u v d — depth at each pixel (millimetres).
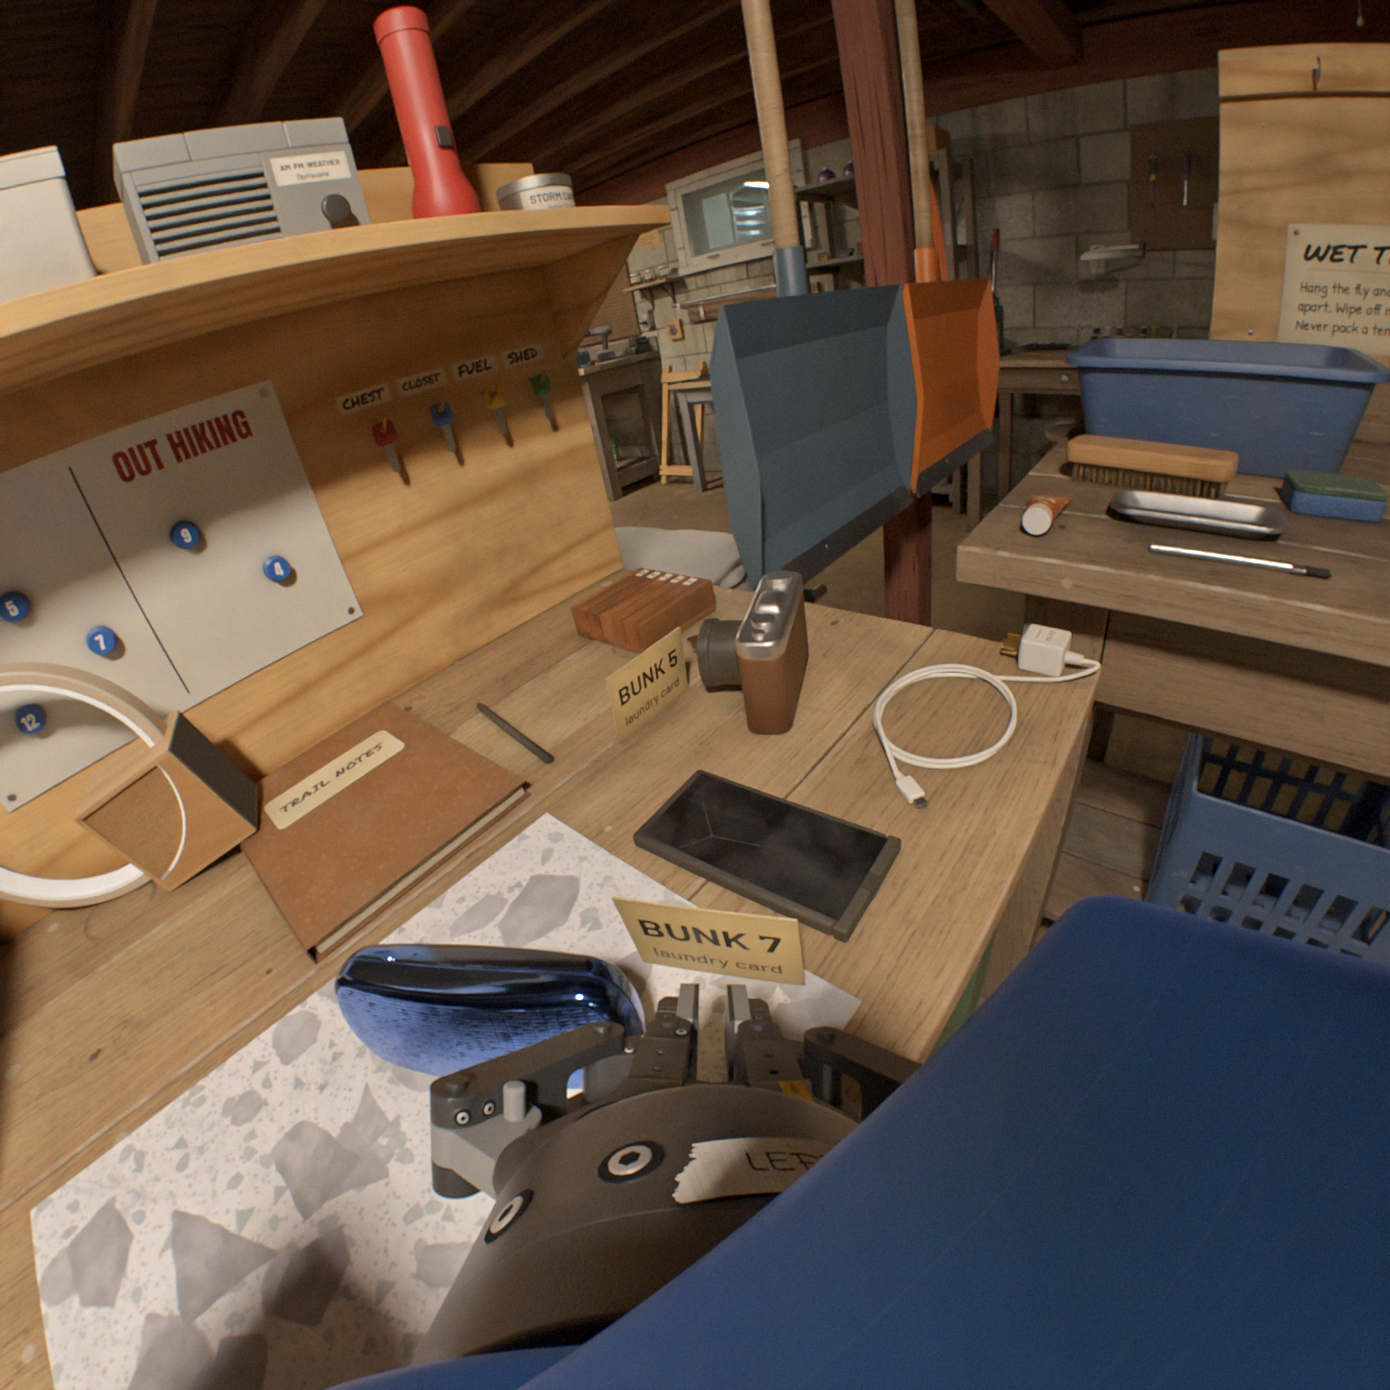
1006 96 2070
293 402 501
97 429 392
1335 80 488
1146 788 1045
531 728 550
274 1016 323
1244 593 417
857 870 341
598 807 445
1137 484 641
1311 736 464
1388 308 593
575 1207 59
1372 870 551
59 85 1126
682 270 3560
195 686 492
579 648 668
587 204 3791
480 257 494
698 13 1601
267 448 494
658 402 4316
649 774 467
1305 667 446
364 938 370
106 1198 228
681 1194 57
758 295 3346
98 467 398
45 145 1363
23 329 235
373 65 1577
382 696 636
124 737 453
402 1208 227
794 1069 126
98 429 393
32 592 381
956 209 2454
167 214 313
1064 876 935
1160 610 471
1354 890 574
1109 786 1073
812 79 2451
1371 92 470
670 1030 160
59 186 232
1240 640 479
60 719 412
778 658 445
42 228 233
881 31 852
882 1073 132
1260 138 600
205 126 1721
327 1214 225
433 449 615
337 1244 214
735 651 498
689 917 282
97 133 1428
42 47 948
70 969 368
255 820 460
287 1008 328
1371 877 554
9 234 222
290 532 527
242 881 432
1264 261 679
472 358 619
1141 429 690
